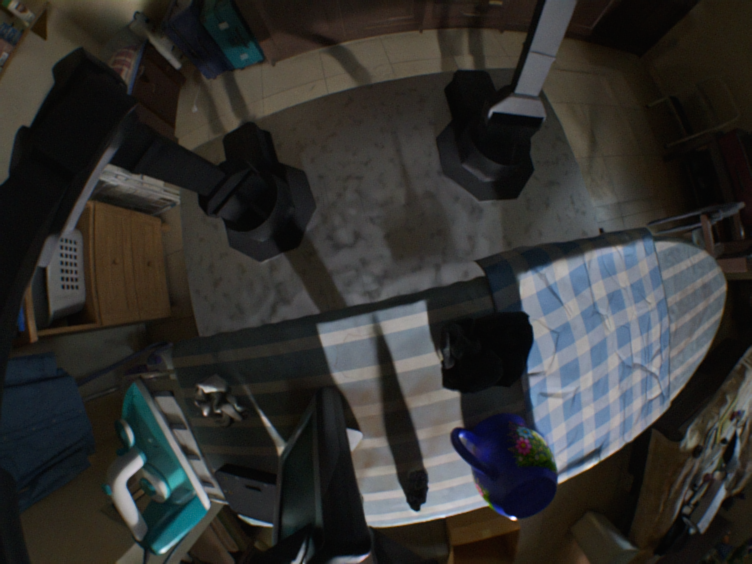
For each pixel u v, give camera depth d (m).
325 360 0.310
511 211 0.470
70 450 0.378
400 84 0.488
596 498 1.085
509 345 0.273
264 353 0.313
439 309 0.305
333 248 0.483
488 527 0.894
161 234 1.193
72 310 0.626
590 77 1.181
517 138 0.350
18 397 0.256
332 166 0.489
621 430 0.281
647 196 1.143
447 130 0.471
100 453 0.588
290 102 1.262
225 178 0.305
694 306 0.279
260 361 0.313
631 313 0.289
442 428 0.300
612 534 0.764
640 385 0.283
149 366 1.066
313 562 0.101
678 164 1.125
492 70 0.480
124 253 0.892
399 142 0.484
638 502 0.798
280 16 0.908
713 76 0.522
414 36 1.244
